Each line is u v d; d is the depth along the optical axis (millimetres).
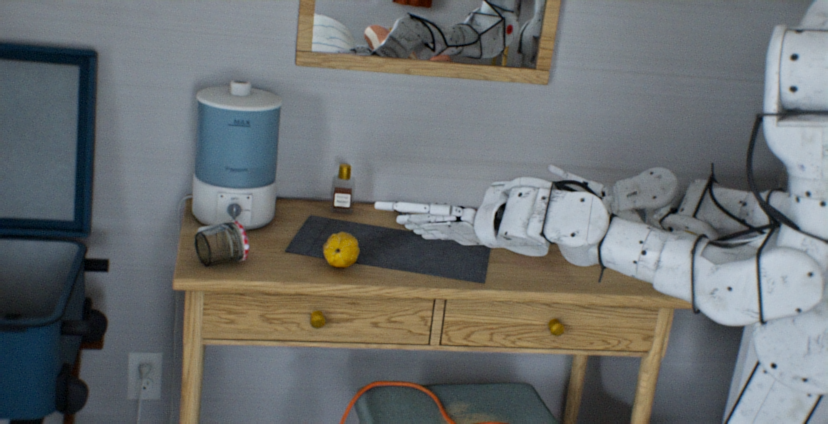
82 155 2004
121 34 2016
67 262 1986
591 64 2182
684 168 2298
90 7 1991
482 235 1557
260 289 1757
